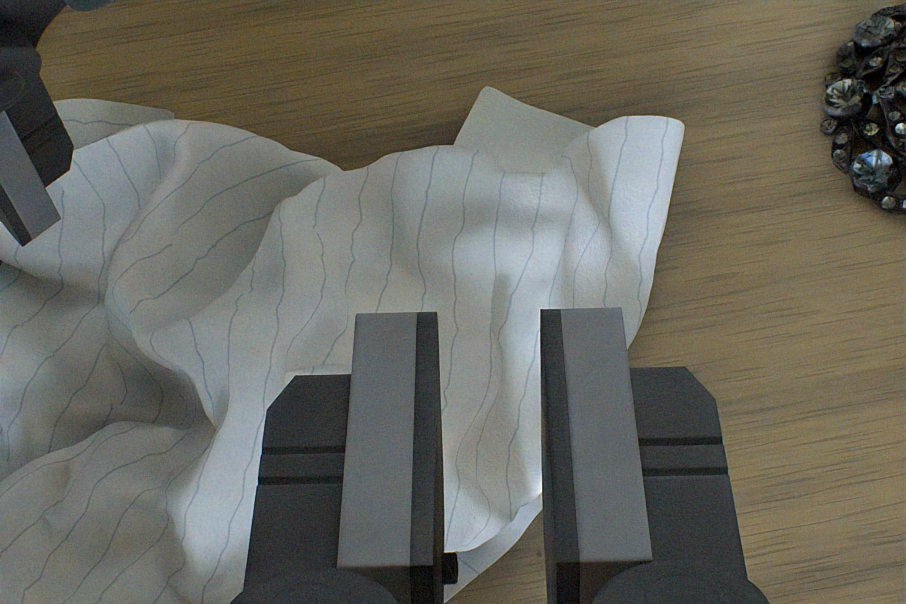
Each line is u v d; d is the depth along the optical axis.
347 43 0.410
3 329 0.355
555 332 0.184
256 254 0.351
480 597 0.336
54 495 0.333
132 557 0.333
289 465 0.176
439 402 0.190
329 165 0.376
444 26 0.411
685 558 0.164
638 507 0.163
